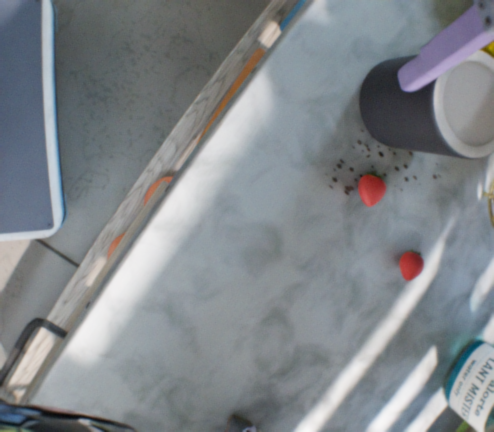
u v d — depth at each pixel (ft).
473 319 1.560
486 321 1.582
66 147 3.851
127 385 1.278
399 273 1.430
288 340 1.376
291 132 1.254
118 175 4.013
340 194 1.325
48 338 3.405
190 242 1.244
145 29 3.820
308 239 1.327
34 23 2.935
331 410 1.474
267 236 1.295
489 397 1.325
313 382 1.431
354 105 1.284
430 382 1.567
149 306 1.250
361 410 1.508
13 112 3.025
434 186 1.402
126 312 1.237
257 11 4.025
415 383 1.547
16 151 3.084
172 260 1.241
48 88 3.065
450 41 0.795
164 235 1.223
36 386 1.265
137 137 3.991
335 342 1.420
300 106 1.246
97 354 1.238
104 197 4.018
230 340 1.329
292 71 1.222
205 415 1.360
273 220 1.290
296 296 1.353
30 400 1.225
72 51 3.700
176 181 1.211
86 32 3.696
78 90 3.782
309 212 1.312
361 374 1.473
